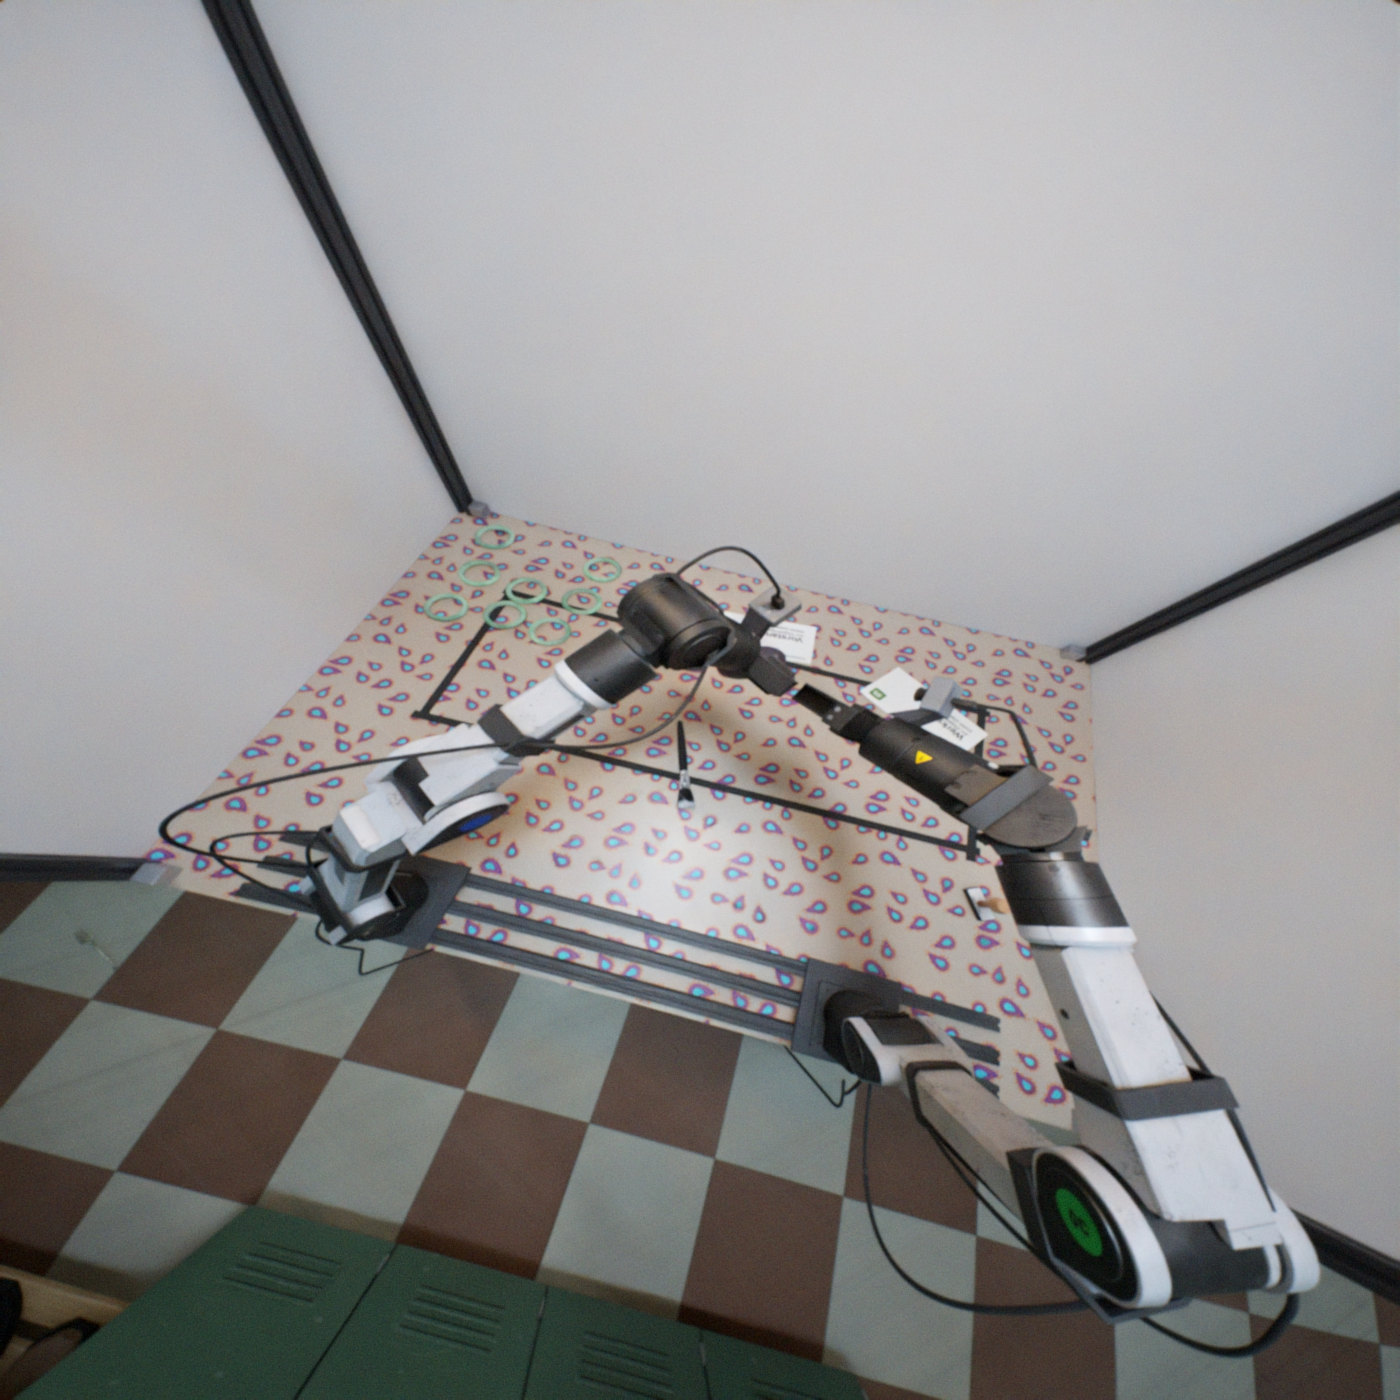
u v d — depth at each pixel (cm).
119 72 40.8
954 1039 64.7
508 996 124.6
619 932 68.3
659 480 83.0
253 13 44.8
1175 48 35.8
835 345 58.2
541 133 48.1
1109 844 79.0
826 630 96.3
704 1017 64.8
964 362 56.8
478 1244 105.5
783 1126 118.4
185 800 69.9
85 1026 115.6
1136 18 35.0
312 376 64.5
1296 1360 109.3
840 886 73.9
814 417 66.6
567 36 42.2
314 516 71.6
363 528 80.4
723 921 70.2
